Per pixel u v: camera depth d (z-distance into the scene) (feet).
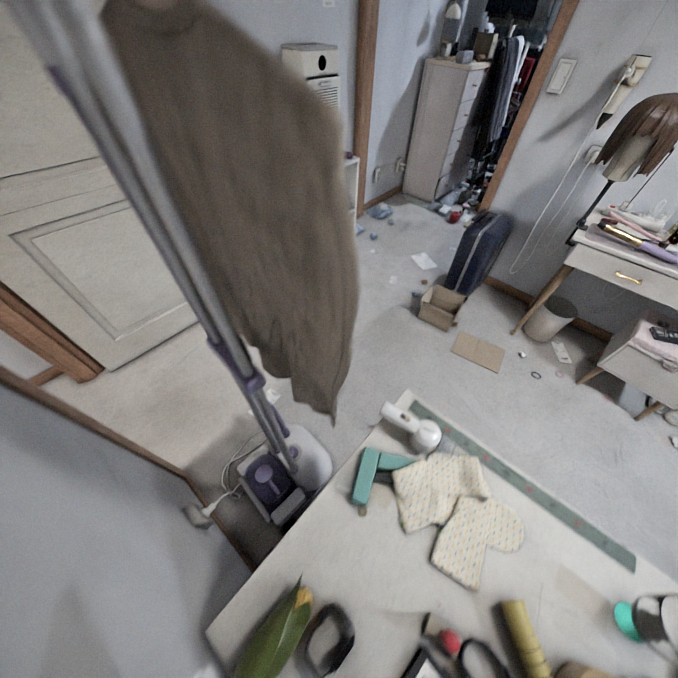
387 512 1.862
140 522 1.949
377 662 1.441
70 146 3.274
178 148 1.118
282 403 4.902
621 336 4.897
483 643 1.454
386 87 7.313
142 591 1.431
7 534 1.037
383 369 5.455
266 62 0.584
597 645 1.519
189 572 2.007
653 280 4.021
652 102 3.219
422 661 1.419
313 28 5.195
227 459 4.280
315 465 3.648
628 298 5.521
